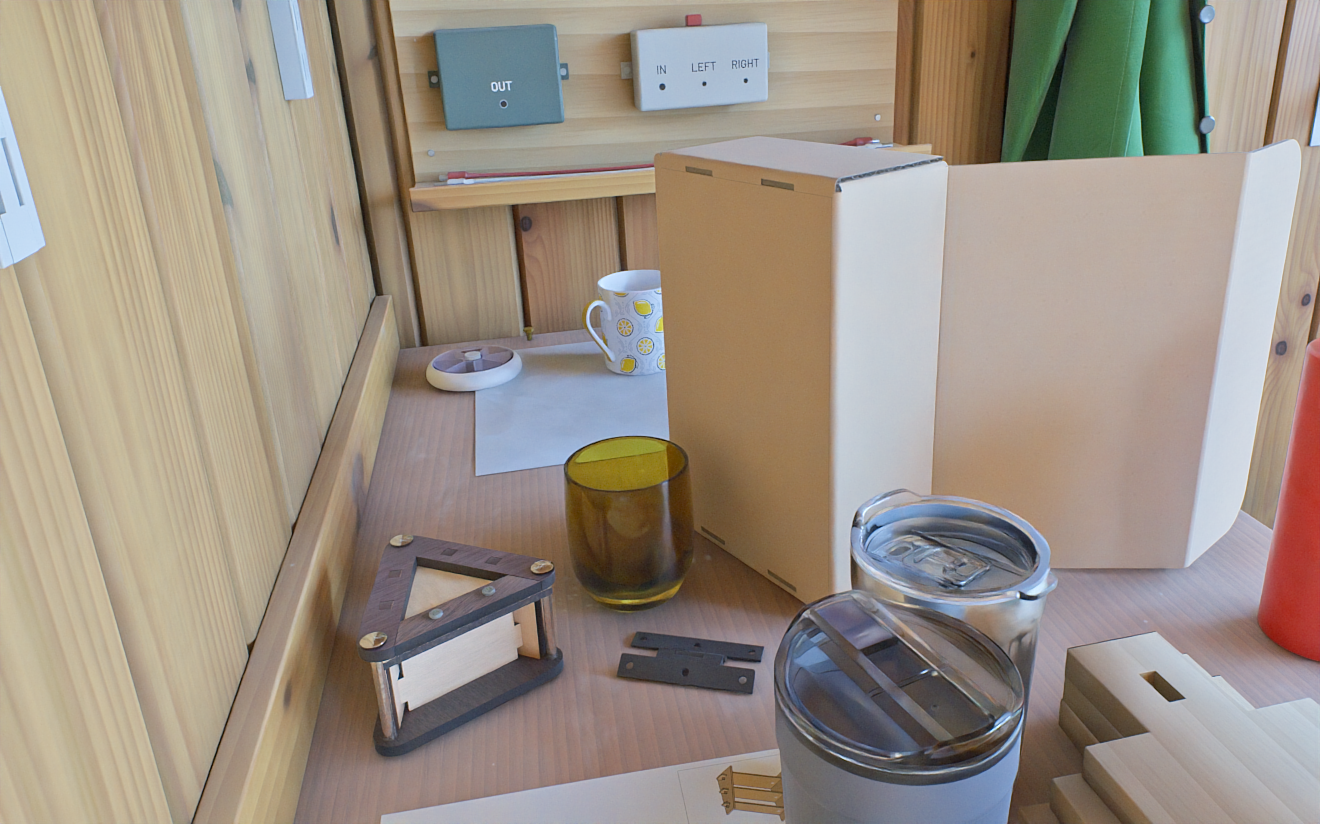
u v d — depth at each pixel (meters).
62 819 0.281
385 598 0.505
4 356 0.276
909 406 0.558
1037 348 0.556
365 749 0.495
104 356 0.343
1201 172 0.516
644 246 1.115
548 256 1.097
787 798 0.349
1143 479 0.579
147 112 0.415
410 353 1.061
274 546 0.538
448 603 0.497
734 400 0.595
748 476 0.602
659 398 0.902
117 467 0.344
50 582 0.288
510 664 0.536
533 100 0.977
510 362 0.961
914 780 0.304
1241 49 1.180
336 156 0.912
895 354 0.539
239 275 0.537
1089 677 0.453
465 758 0.485
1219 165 0.514
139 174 0.403
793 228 0.513
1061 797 0.408
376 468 0.797
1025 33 1.024
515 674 0.528
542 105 0.980
